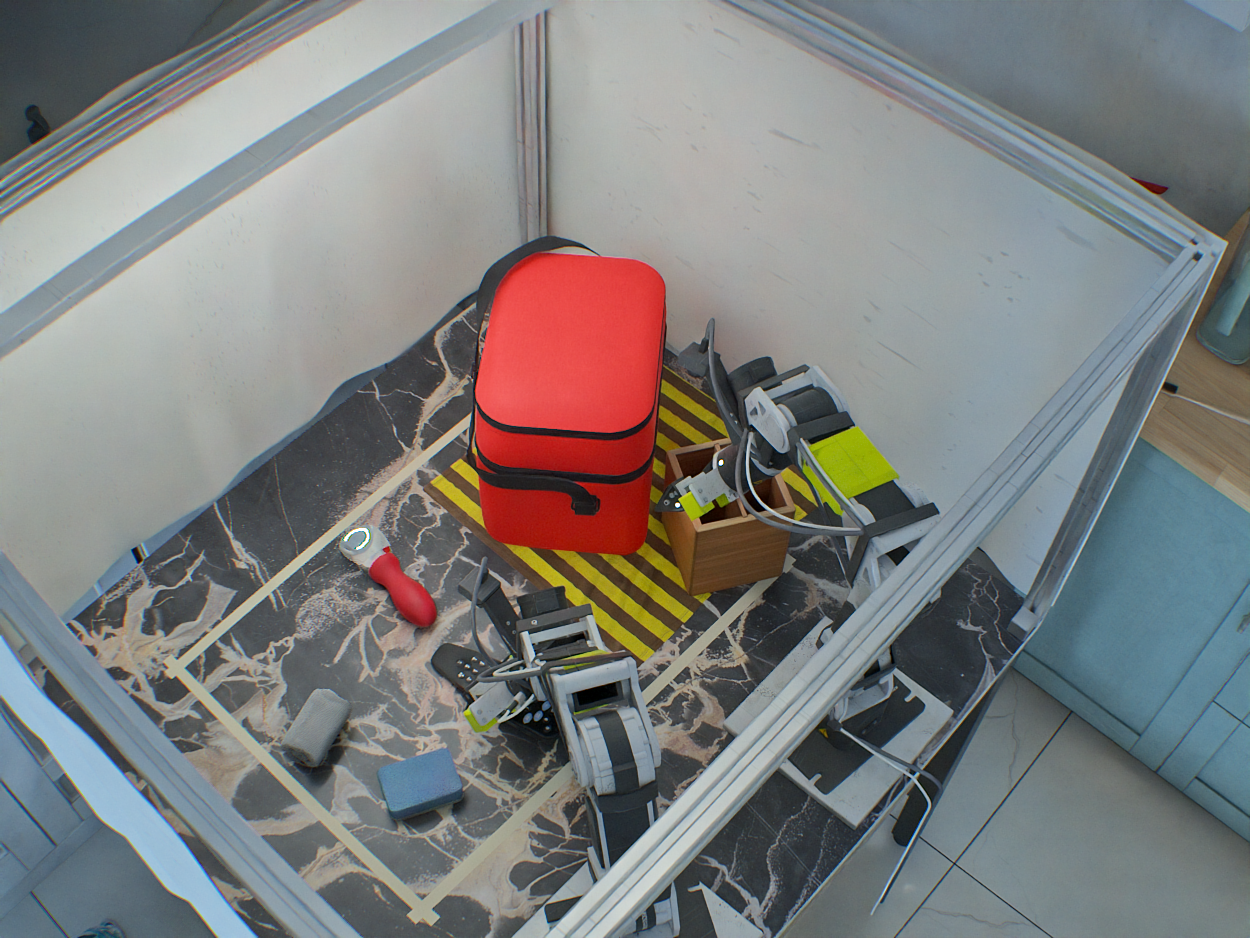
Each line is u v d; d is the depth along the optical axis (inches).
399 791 61.49
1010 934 91.46
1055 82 91.48
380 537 69.95
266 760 63.04
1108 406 58.99
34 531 61.29
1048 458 43.19
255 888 32.71
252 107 56.85
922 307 63.26
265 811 61.58
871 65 53.51
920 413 68.26
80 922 86.63
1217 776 90.35
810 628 69.32
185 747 63.03
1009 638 69.76
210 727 63.75
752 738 36.15
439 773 62.16
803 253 67.19
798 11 55.30
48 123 76.33
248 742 63.48
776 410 55.76
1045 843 95.51
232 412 69.11
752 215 67.59
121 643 65.91
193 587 68.09
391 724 64.67
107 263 43.70
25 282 52.20
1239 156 84.76
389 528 70.99
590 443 63.33
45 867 87.44
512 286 66.82
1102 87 88.98
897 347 66.27
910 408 68.54
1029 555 69.19
